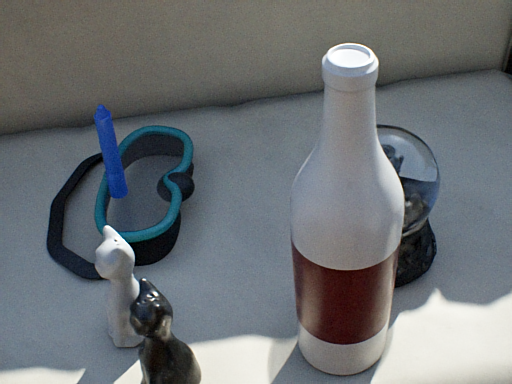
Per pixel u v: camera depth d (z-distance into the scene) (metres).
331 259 0.531
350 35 0.892
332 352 0.605
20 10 0.795
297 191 0.531
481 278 0.705
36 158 0.874
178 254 0.748
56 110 0.907
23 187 0.836
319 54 0.907
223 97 0.939
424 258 0.699
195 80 0.907
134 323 0.564
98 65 0.866
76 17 0.815
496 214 0.761
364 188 0.505
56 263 0.750
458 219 0.765
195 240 0.762
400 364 0.633
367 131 0.490
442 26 0.901
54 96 0.891
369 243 0.521
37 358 0.660
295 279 0.587
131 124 0.914
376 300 0.568
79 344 0.677
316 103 0.921
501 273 0.703
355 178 0.502
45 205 0.812
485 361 0.630
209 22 0.852
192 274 0.726
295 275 0.583
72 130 0.921
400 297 0.690
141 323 0.557
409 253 0.683
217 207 0.798
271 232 0.771
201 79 0.907
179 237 0.767
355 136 0.488
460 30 0.910
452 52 0.935
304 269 0.558
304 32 0.880
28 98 0.885
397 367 0.631
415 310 0.677
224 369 0.641
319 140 0.511
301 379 0.634
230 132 0.898
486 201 0.776
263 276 0.726
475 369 0.624
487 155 0.830
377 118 0.894
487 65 0.960
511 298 0.680
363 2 0.860
